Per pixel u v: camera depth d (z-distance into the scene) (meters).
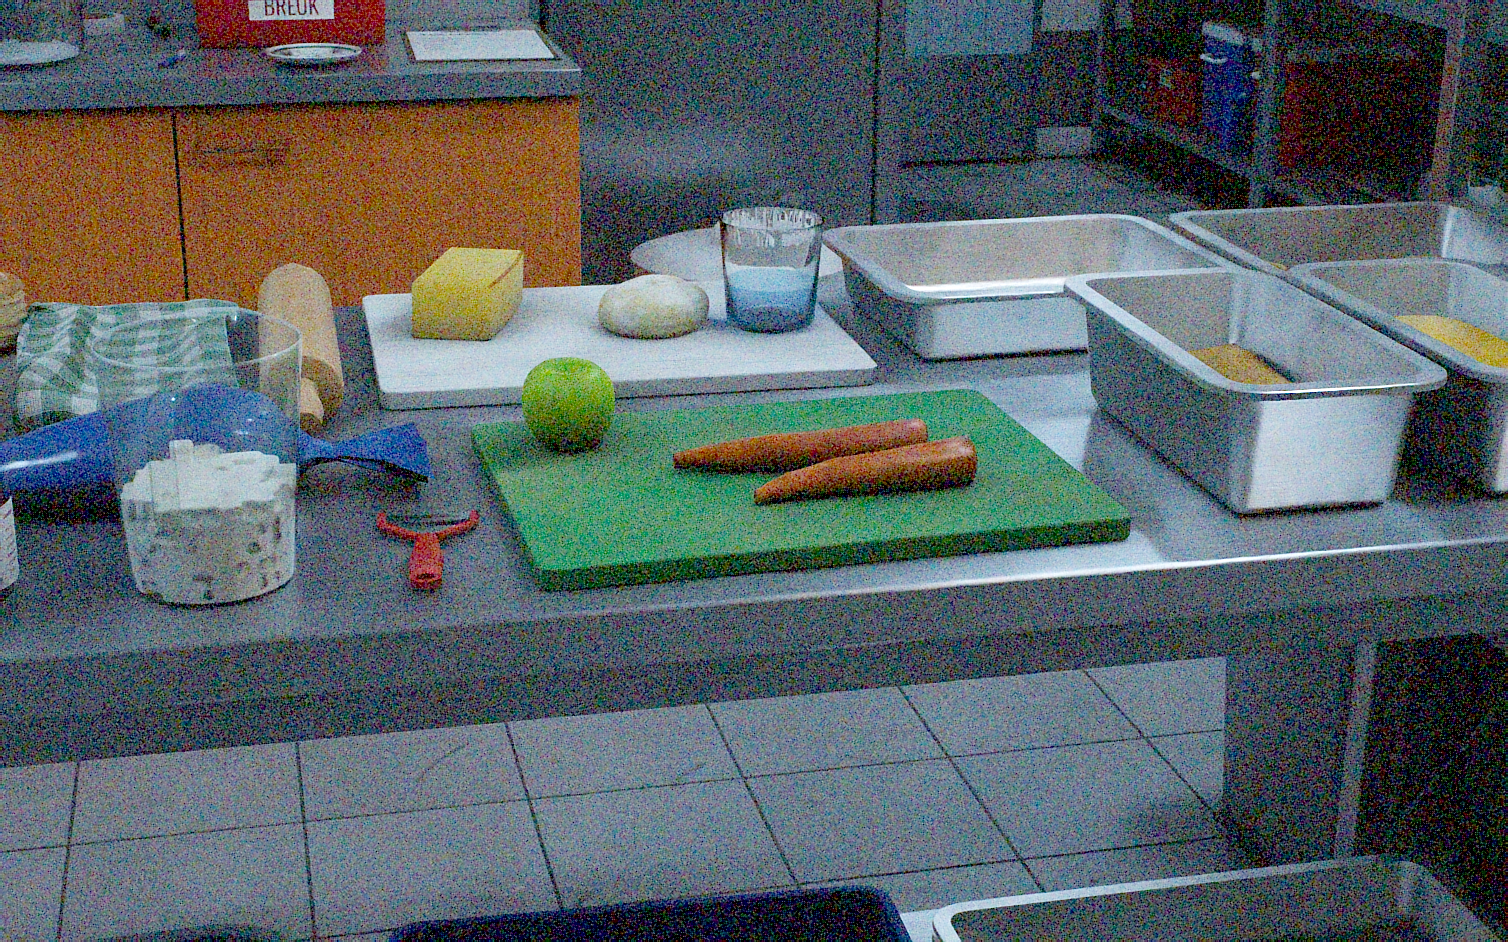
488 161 3.338
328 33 3.468
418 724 1.374
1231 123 6.421
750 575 1.390
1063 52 7.262
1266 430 1.468
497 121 3.322
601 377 1.553
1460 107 2.255
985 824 2.957
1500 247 2.082
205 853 2.855
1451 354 1.529
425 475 1.498
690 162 4.247
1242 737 2.901
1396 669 2.316
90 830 2.908
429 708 1.372
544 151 3.354
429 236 3.354
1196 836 2.934
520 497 1.473
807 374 1.766
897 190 4.368
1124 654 1.480
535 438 1.592
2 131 3.158
